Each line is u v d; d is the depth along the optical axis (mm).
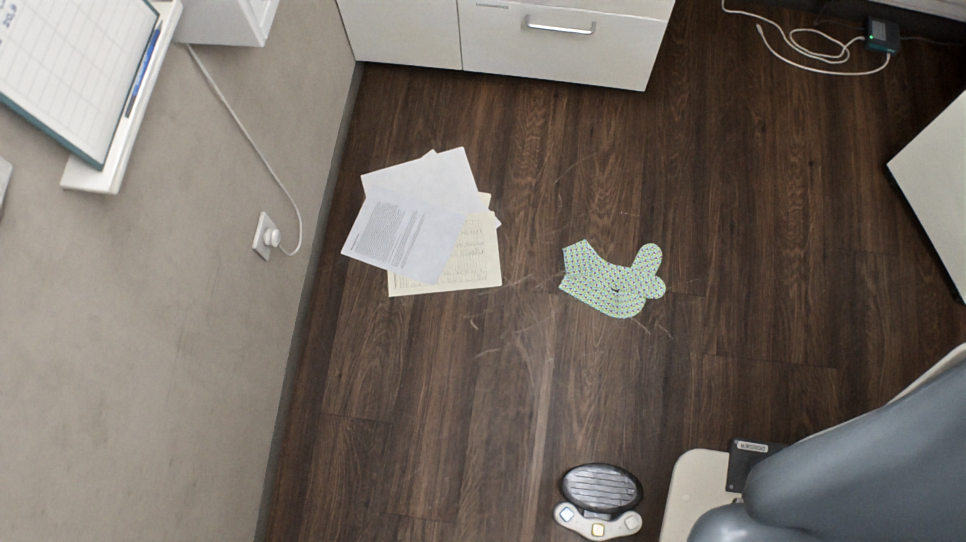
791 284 1849
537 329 1813
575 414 1746
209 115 1135
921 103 2029
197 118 1094
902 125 2004
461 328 1814
